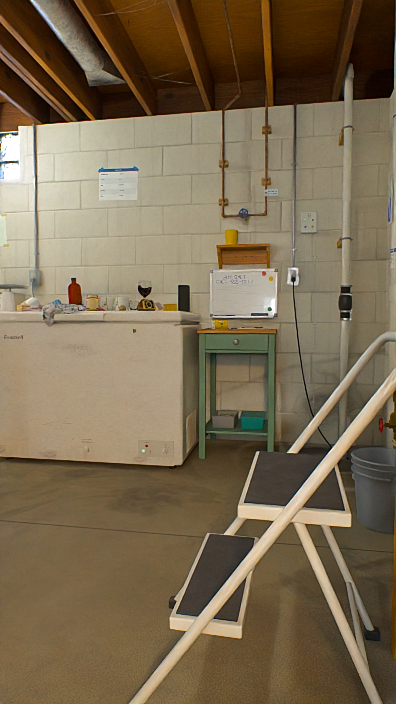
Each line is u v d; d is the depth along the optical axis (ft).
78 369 8.507
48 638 3.864
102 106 11.114
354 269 9.945
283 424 10.377
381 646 3.772
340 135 9.531
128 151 10.661
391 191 7.909
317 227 10.032
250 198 10.253
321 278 10.074
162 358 8.223
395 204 7.884
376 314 9.916
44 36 8.379
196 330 9.490
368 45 9.145
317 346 10.162
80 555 5.266
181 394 8.216
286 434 10.378
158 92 10.865
